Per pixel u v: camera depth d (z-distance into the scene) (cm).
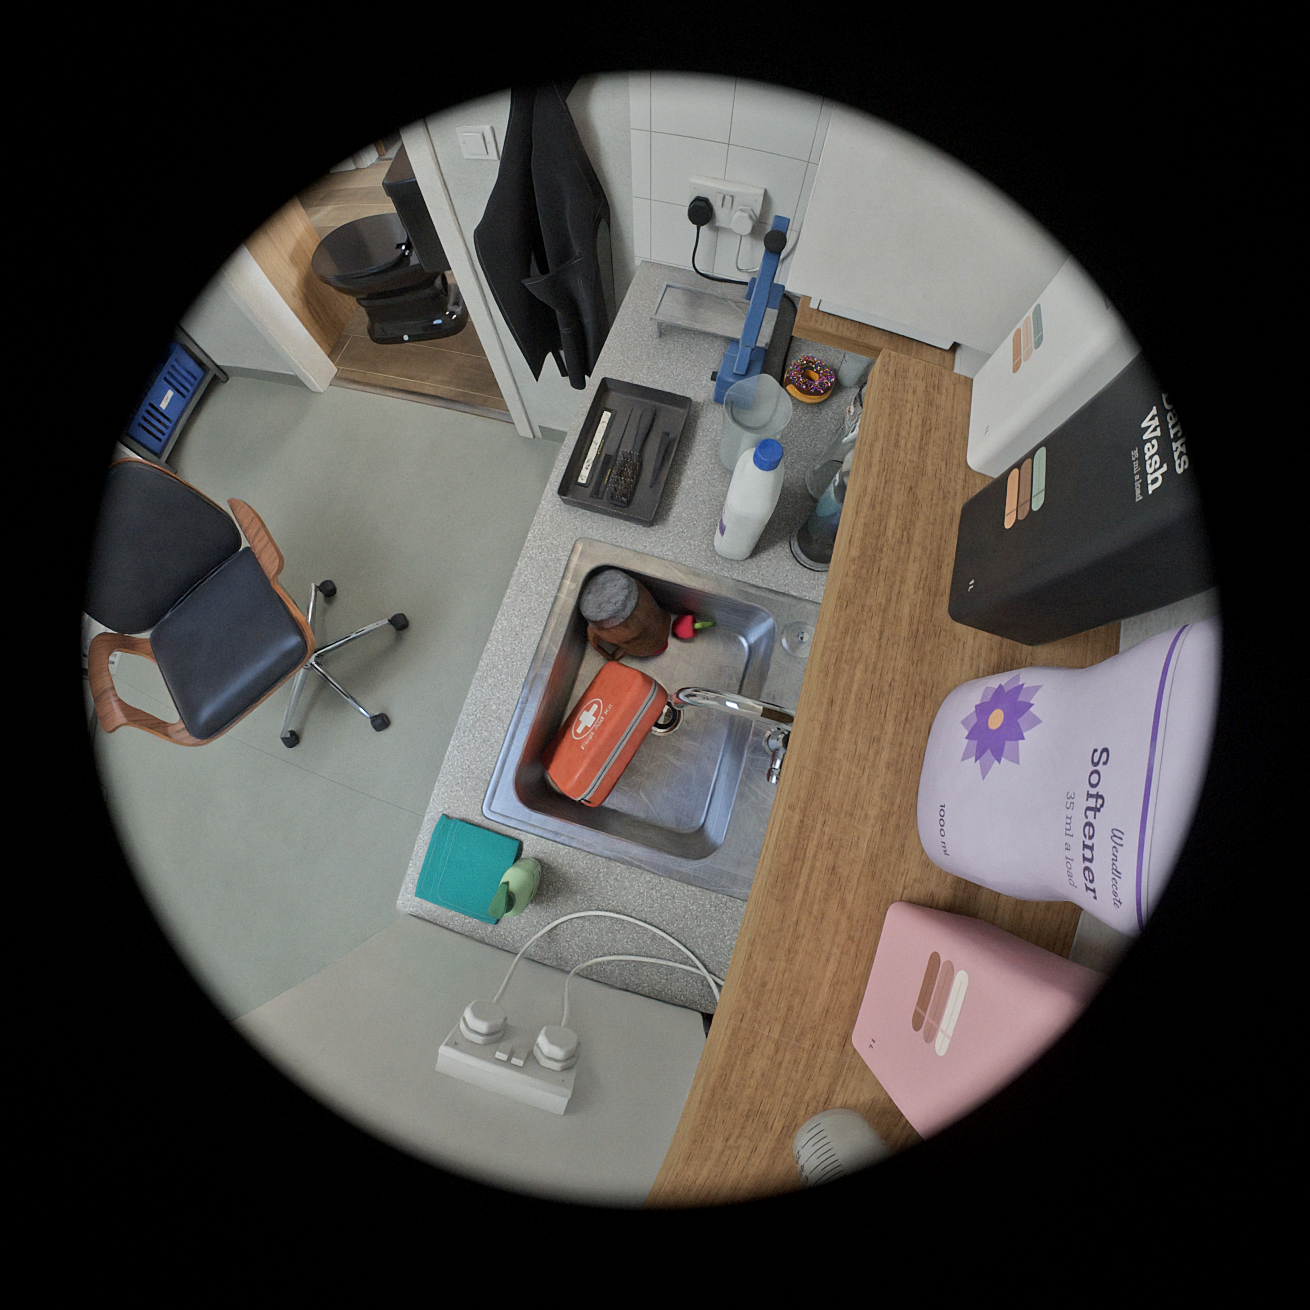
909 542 30.2
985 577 25.7
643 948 78.3
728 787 89.0
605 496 94.8
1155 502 14.8
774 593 90.7
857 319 68.0
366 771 171.9
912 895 25.9
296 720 175.6
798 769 27.4
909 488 31.0
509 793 83.3
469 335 211.8
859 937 25.4
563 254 103.2
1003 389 28.0
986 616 26.8
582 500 94.6
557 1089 45.3
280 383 207.8
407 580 187.1
